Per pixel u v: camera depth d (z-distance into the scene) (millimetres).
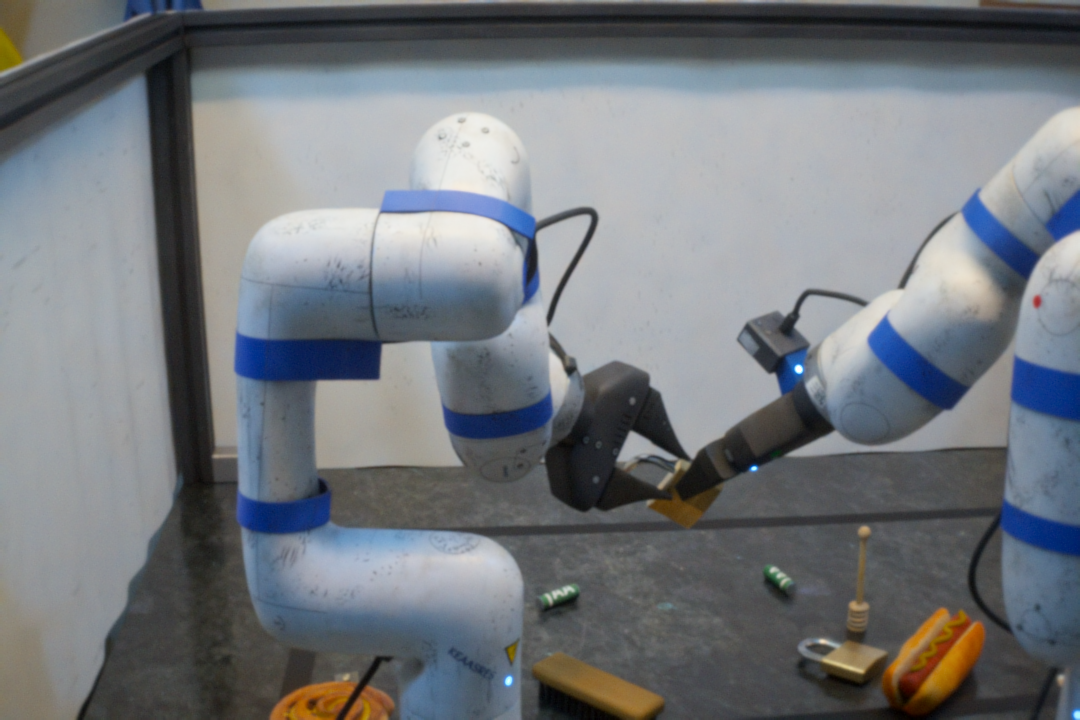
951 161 1777
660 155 1753
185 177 1687
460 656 878
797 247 1795
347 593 875
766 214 1784
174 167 1691
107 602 1431
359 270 844
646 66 1720
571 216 924
